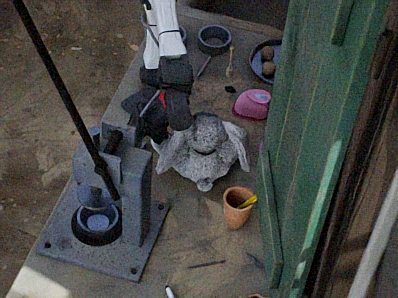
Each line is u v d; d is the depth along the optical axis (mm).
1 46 3668
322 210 1273
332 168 1195
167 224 2082
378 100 1398
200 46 2498
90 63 3637
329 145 1165
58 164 3260
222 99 2377
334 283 1382
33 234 3041
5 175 3208
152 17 2103
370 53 1025
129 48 3716
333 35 1085
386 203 602
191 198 2140
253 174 2206
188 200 2136
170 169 2198
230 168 2214
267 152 1670
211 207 2125
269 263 1555
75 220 2043
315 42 1258
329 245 1785
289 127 1458
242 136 2074
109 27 3797
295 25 1412
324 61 1199
